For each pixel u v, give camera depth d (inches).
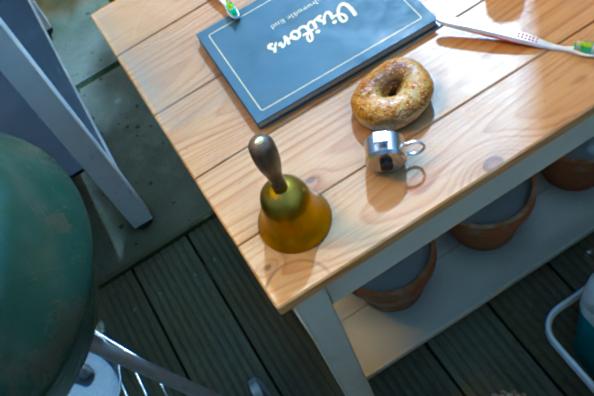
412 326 50.90
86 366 50.75
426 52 35.76
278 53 37.35
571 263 57.55
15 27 74.10
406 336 50.65
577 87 32.70
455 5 36.81
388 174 32.82
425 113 33.98
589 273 56.80
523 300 57.00
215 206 34.22
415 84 33.24
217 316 62.70
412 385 55.77
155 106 38.32
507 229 47.64
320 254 31.63
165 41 40.59
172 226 68.43
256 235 32.98
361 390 46.16
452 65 34.99
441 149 32.80
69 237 34.78
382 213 31.90
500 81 33.95
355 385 44.94
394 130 33.92
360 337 51.41
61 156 63.74
